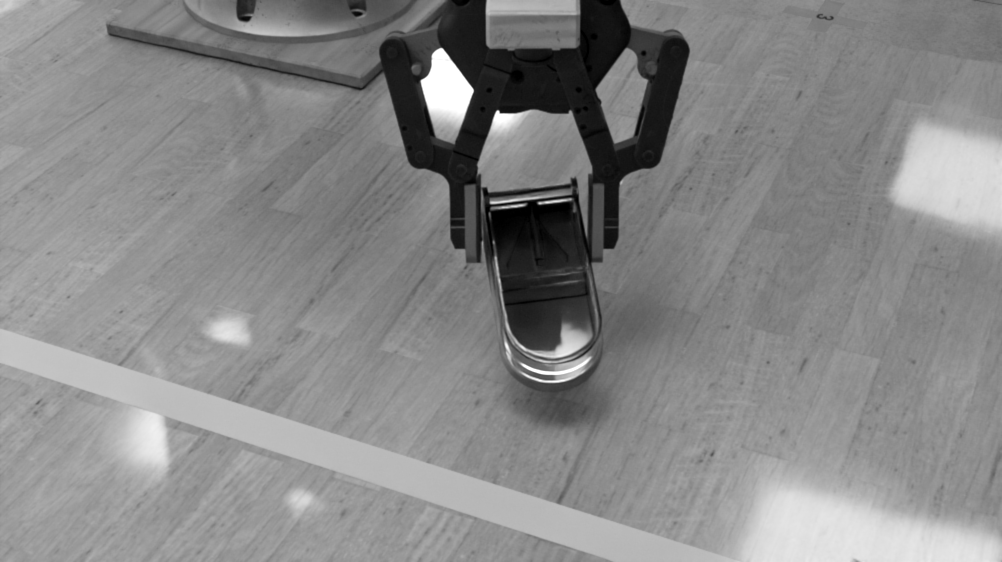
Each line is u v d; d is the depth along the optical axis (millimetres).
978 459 683
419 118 677
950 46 2670
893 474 674
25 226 827
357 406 707
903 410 710
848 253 817
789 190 869
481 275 795
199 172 876
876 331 760
